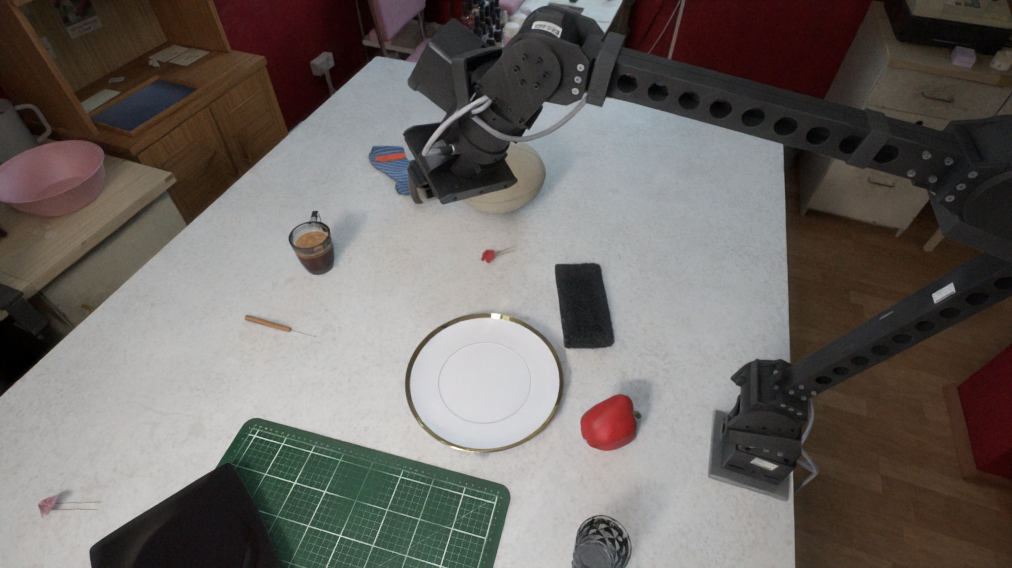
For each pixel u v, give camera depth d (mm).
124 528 721
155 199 1336
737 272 1096
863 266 2196
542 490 788
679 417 872
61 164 1296
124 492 775
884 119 423
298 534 739
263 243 1133
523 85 455
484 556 724
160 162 1456
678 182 1299
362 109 1505
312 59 2549
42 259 1122
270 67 2304
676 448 836
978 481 1576
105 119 1437
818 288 2109
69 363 923
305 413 867
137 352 941
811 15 2338
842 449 1652
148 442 828
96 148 1268
